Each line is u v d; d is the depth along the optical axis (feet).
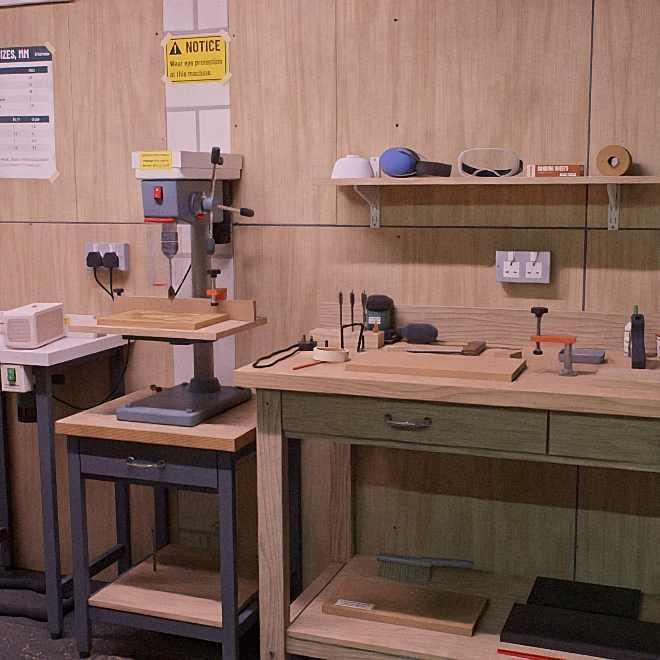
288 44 9.246
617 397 6.695
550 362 7.971
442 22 8.707
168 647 9.360
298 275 9.546
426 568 9.037
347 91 9.105
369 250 9.252
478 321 8.911
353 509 9.598
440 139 8.860
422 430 7.369
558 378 7.322
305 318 9.584
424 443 7.447
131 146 9.997
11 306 10.817
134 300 9.238
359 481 9.624
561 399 6.833
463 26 8.647
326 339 8.821
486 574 9.184
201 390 9.406
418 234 9.061
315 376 7.477
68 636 9.601
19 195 10.571
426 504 9.409
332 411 7.609
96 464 8.793
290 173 9.422
